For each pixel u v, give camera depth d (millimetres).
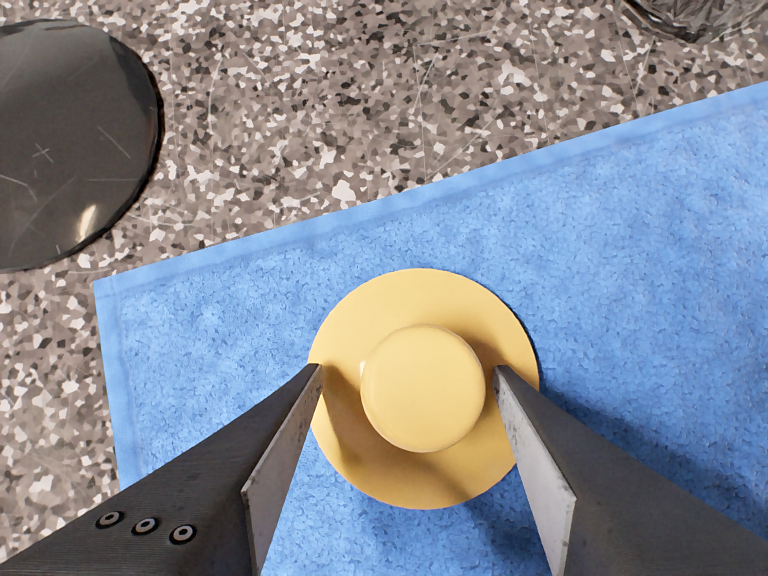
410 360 105
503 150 165
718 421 138
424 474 127
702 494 134
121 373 149
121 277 156
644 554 55
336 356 136
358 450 130
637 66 171
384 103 172
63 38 177
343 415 132
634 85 169
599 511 63
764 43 171
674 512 63
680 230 152
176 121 174
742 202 153
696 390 140
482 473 129
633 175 157
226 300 153
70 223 160
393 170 166
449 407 102
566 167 158
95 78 172
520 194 157
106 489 145
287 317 151
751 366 141
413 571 132
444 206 157
